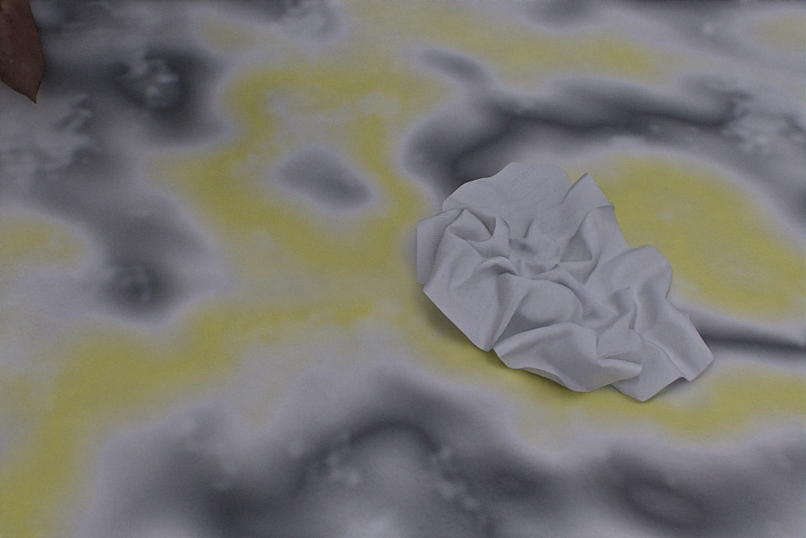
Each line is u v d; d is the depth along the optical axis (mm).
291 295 652
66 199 696
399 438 591
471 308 628
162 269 662
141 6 819
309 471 578
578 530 561
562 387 614
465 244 631
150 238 677
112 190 702
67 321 637
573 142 739
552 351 610
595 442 593
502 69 784
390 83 773
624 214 698
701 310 651
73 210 691
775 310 652
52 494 568
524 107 760
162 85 765
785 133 747
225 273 661
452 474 579
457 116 753
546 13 825
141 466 579
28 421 595
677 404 609
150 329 634
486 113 755
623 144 738
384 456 584
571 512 567
